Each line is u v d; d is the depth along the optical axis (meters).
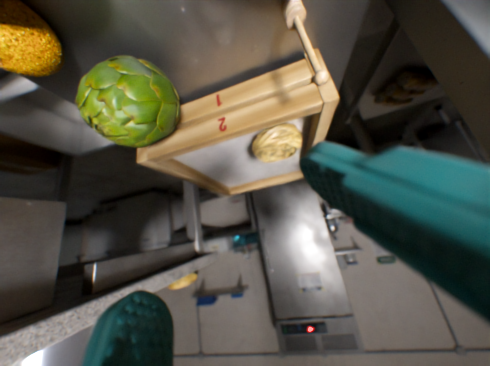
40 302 0.216
